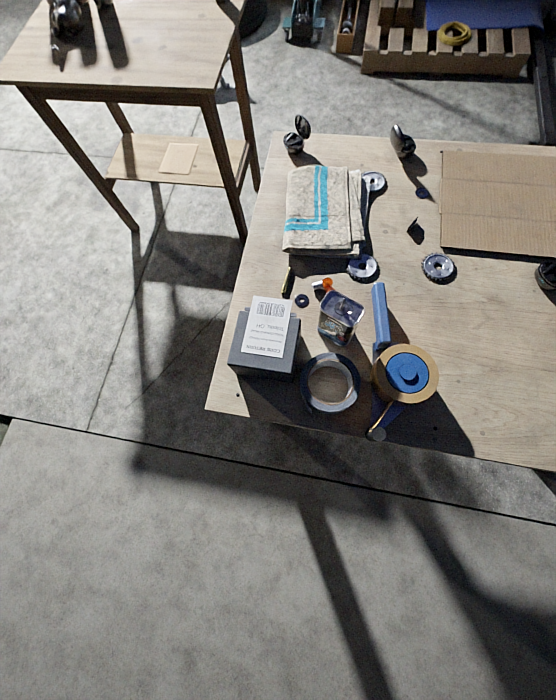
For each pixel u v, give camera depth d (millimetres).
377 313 564
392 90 1932
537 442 515
